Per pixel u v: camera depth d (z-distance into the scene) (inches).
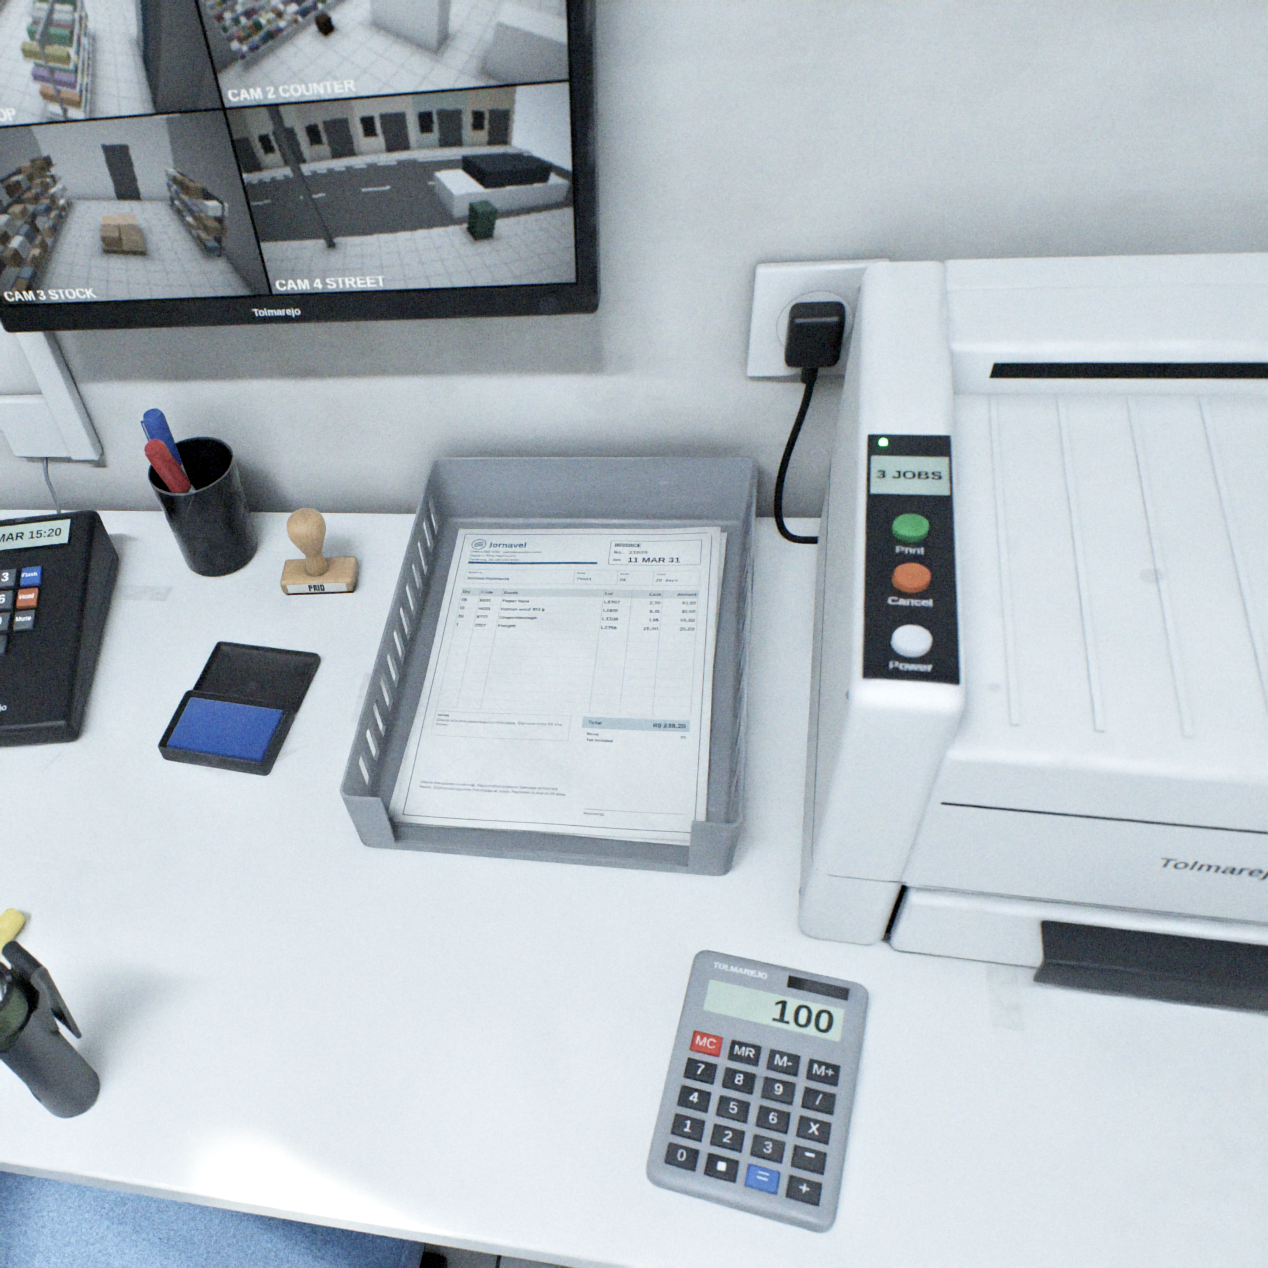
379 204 29.31
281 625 38.30
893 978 27.88
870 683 21.57
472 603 36.92
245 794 34.40
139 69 27.84
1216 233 28.61
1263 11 24.94
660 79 28.36
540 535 38.15
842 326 31.09
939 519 23.58
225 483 37.51
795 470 36.48
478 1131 27.36
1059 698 22.32
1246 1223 23.66
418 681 35.68
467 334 34.97
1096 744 21.60
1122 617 23.19
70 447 40.97
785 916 29.29
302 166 28.93
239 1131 28.32
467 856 31.87
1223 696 21.75
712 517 37.45
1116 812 22.22
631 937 29.64
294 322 32.60
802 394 34.33
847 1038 26.49
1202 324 25.87
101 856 33.93
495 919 30.59
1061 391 27.08
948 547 23.11
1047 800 22.40
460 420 37.51
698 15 27.11
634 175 30.29
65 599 37.79
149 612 39.71
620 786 31.98
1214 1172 24.31
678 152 29.62
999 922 25.67
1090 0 25.39
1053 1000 26.95
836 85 27.70
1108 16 25.56
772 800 31.33
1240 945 24.19
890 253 30.57
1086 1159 24.85
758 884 29.93
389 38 26.18
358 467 39.90
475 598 37.02
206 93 27.97
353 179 28.93
